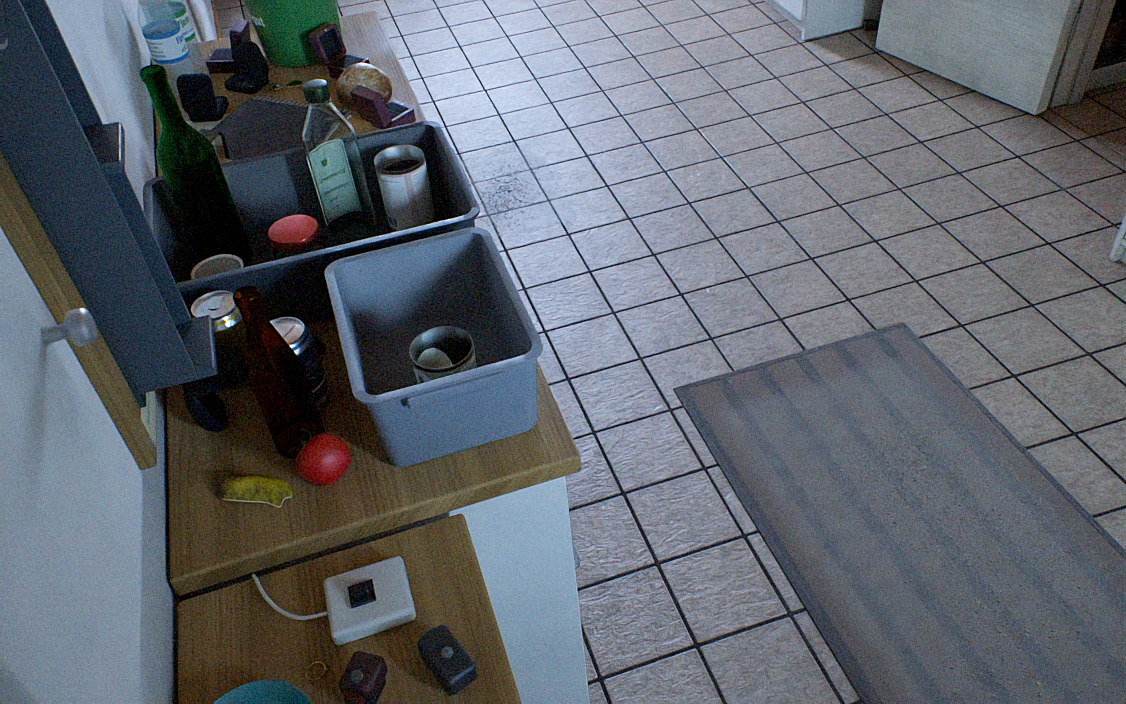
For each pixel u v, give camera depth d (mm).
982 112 3343
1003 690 1835
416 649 986
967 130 3270
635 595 2036
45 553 508
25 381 546
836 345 2545
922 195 3019
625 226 3021
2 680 438
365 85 1770
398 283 1270
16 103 831
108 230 922
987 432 2292
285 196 1495
